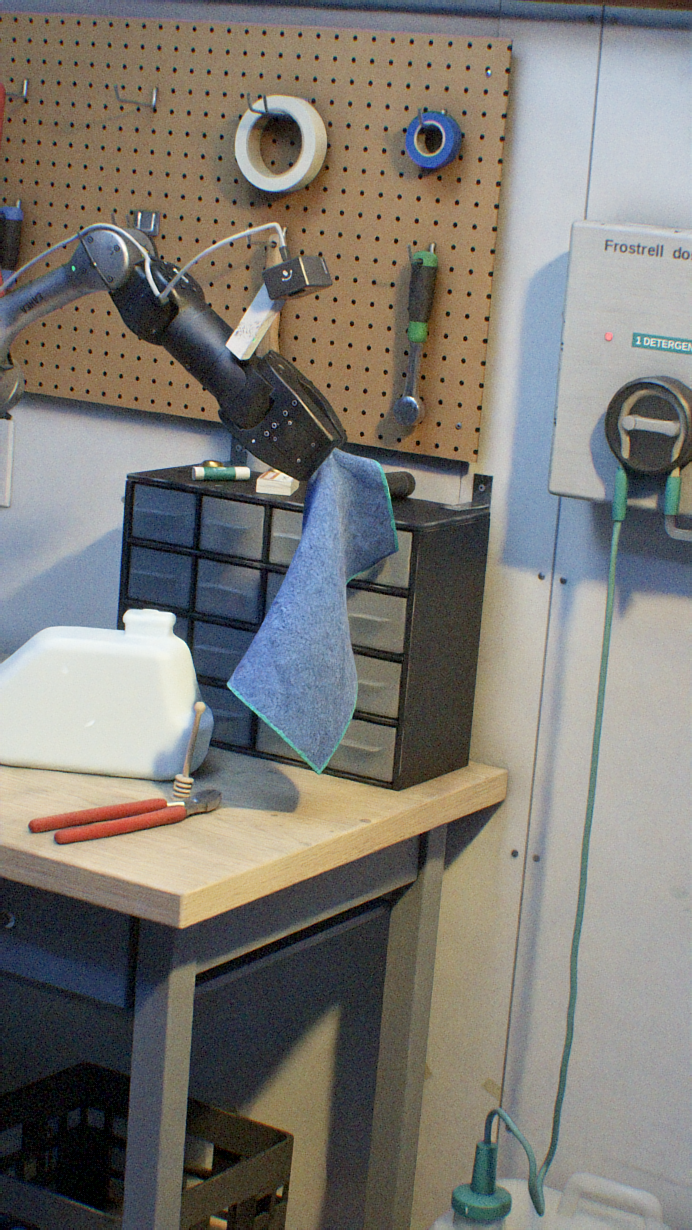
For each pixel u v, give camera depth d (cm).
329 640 257.1
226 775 277.6
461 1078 299.5
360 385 291.8
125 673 270.1
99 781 271.1
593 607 282.0
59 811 258.6
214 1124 299.7
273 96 289.0
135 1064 248.9
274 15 294.1
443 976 299.0
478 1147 273.7
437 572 275.5
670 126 269.3
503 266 282.4
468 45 278.4
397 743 275.7
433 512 279.6
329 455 258.5
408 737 276.3
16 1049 337.0
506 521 286.5
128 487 290.8
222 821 259.8
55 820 251.6
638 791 281.9
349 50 286.7
